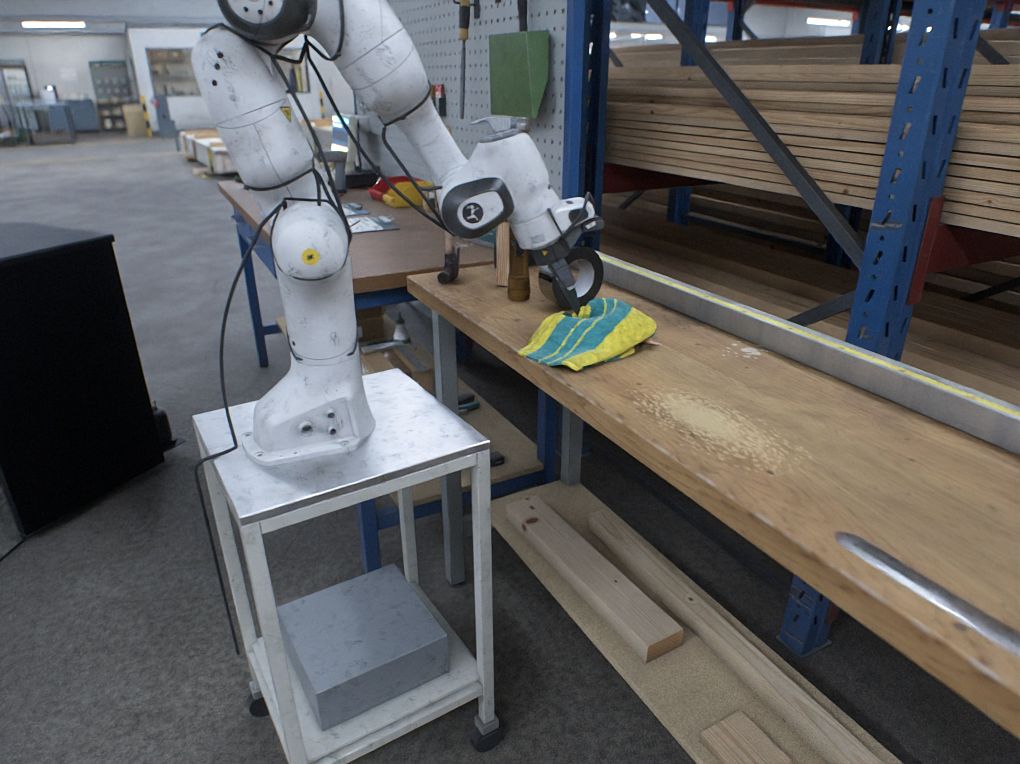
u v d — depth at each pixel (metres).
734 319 1.208
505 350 1.189
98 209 7.606
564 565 1.603
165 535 2.150
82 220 7.014
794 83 1.956
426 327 3.932
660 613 1.450
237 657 1.695
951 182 1.272
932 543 0.672
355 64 0.913
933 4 1.113
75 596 1.892
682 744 1.228
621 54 4.052
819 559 0.656
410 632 1.345
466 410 2.395
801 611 1.657
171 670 1.656
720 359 1.113
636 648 1.403
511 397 3.075
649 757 1.442
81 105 18.729
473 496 1.193
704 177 1.835
